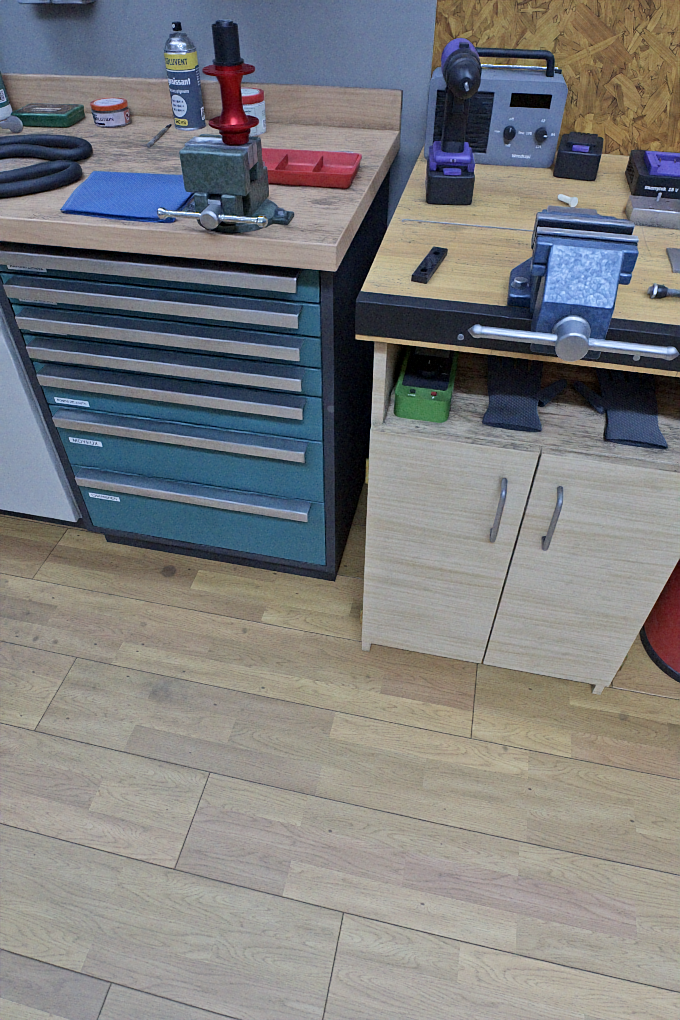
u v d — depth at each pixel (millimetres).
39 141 1233
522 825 1176
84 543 1671
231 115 838
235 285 1011
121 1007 983
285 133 1301
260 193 959
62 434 1377
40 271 1108
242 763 1260
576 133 1194
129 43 1325
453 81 905
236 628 1485
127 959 1028
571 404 1038
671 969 1016
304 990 1000
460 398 1050
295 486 1331
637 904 1083
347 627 1487
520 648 1282
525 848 1148
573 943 1043
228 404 1178
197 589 1565
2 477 1522
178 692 1369
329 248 914
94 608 1524
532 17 1154
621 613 1150
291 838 1161
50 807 1198
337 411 1212
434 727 1313
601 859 1134
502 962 1025
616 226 678
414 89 1274
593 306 653
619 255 642
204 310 1053
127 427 1276
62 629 1482
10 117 1296
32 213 1000
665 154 1104
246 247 940
